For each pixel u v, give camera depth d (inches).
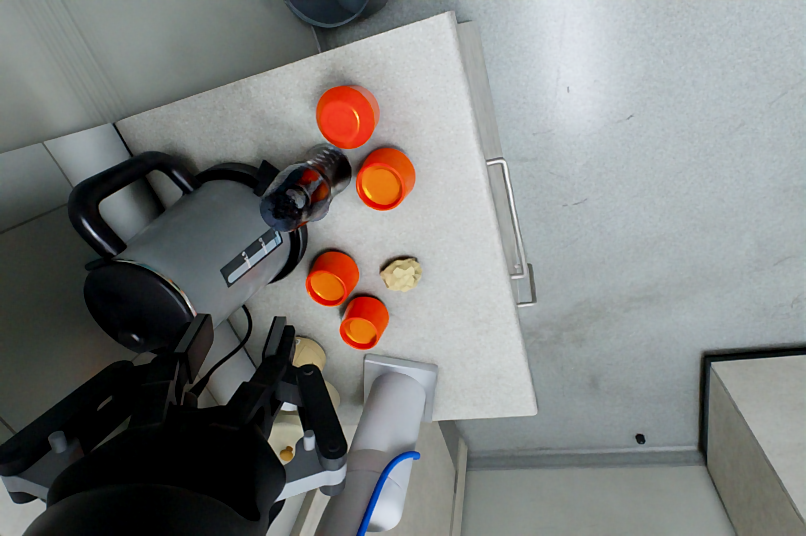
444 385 27.92
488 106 40.69
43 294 18.36
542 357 70.20
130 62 24.85
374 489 20.00
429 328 25.81
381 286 24.88
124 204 22.62
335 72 19.42
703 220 54.85
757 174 51.08
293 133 21.19
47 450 6.76
